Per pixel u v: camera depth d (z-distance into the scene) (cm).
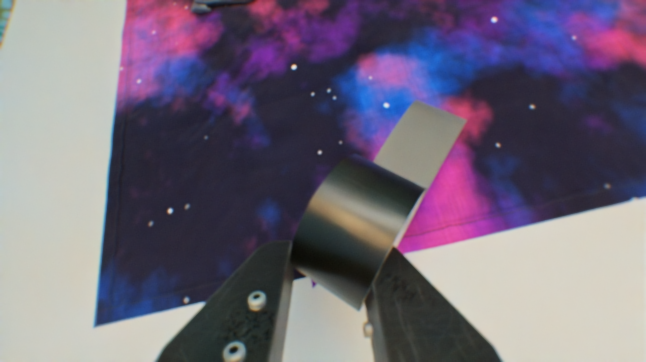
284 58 24.2
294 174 20.1
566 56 20.0
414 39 22.6
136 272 19.4
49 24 31.7
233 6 27.6
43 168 24.3
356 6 25.0
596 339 14.3
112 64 27.6
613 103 18.3
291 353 16.3
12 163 25.1
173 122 23.5
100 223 21.4
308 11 25.7
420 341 9.2
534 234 16.5
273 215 19.3
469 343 9.2
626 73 18.9
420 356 8.7
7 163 25.2
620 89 18.6
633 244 15.5
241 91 23.5
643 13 20.2
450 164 18.6
